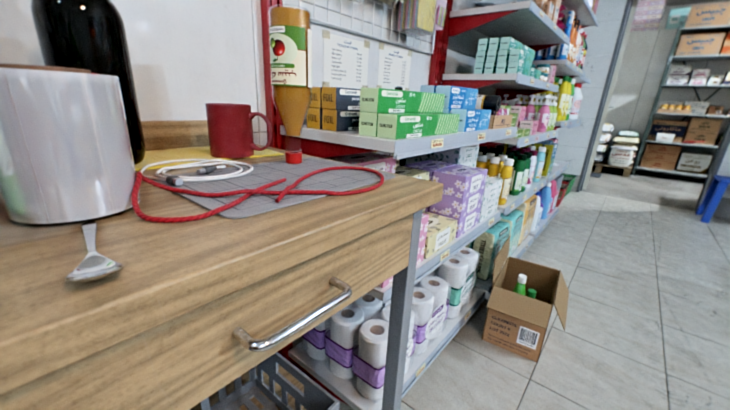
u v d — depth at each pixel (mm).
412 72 1324
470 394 1138
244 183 445
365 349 887
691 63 4882
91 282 209
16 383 166
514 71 1299
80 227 290
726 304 1755
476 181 1086
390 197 423
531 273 1536
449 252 1018
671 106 4846
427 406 1085
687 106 4740
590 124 3746
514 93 2043
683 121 4834
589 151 3804
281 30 499
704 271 2115
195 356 262
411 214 489
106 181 300
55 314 179
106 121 293
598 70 3594
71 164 276
